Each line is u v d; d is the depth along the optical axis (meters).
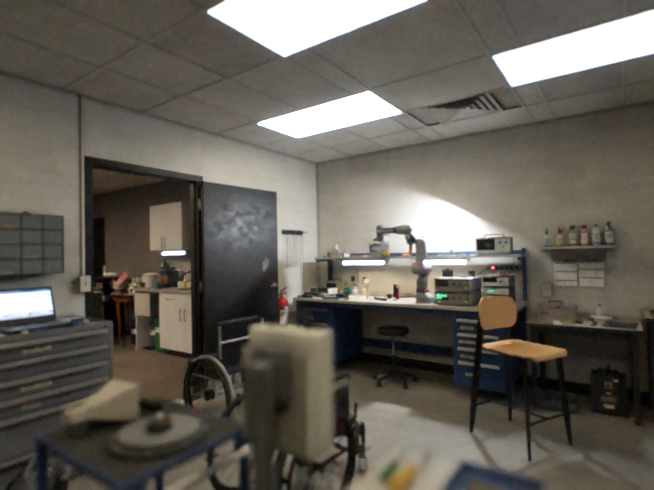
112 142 3.283
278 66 2.695
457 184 4.418
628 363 3.547
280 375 1.061
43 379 2.360
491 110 3.626
